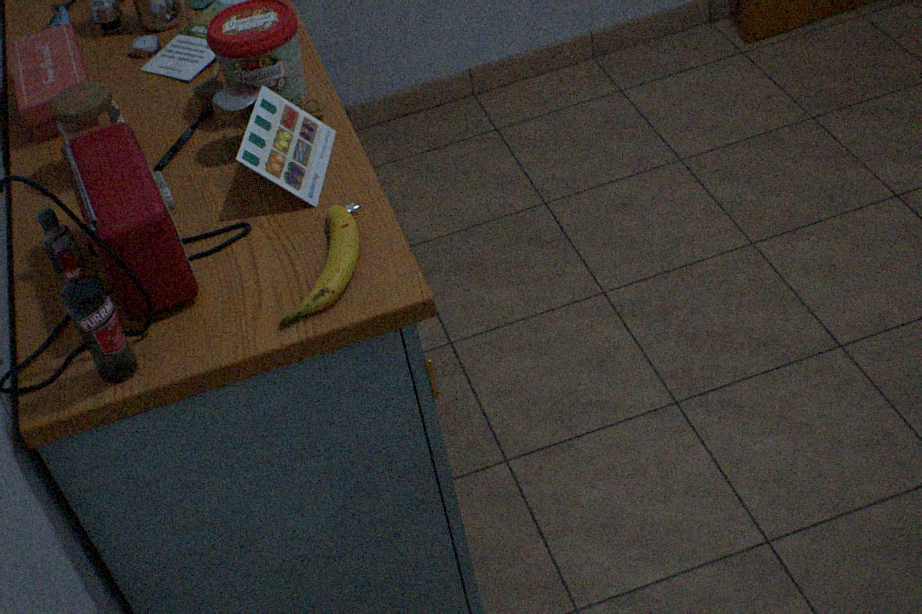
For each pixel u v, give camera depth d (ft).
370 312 3.799
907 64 9.064
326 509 4.409
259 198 4.378
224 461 4.096
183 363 3.768
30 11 5.931
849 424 6.593
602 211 8.360
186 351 3.809
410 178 9.050
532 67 9.772
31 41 5.269
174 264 3.831
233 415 3.972
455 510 4.644
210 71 5.159
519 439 6.918
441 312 7.855
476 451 6.905
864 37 9.438
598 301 7.678
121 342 3.678
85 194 3.796
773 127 8.755
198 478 4.112
